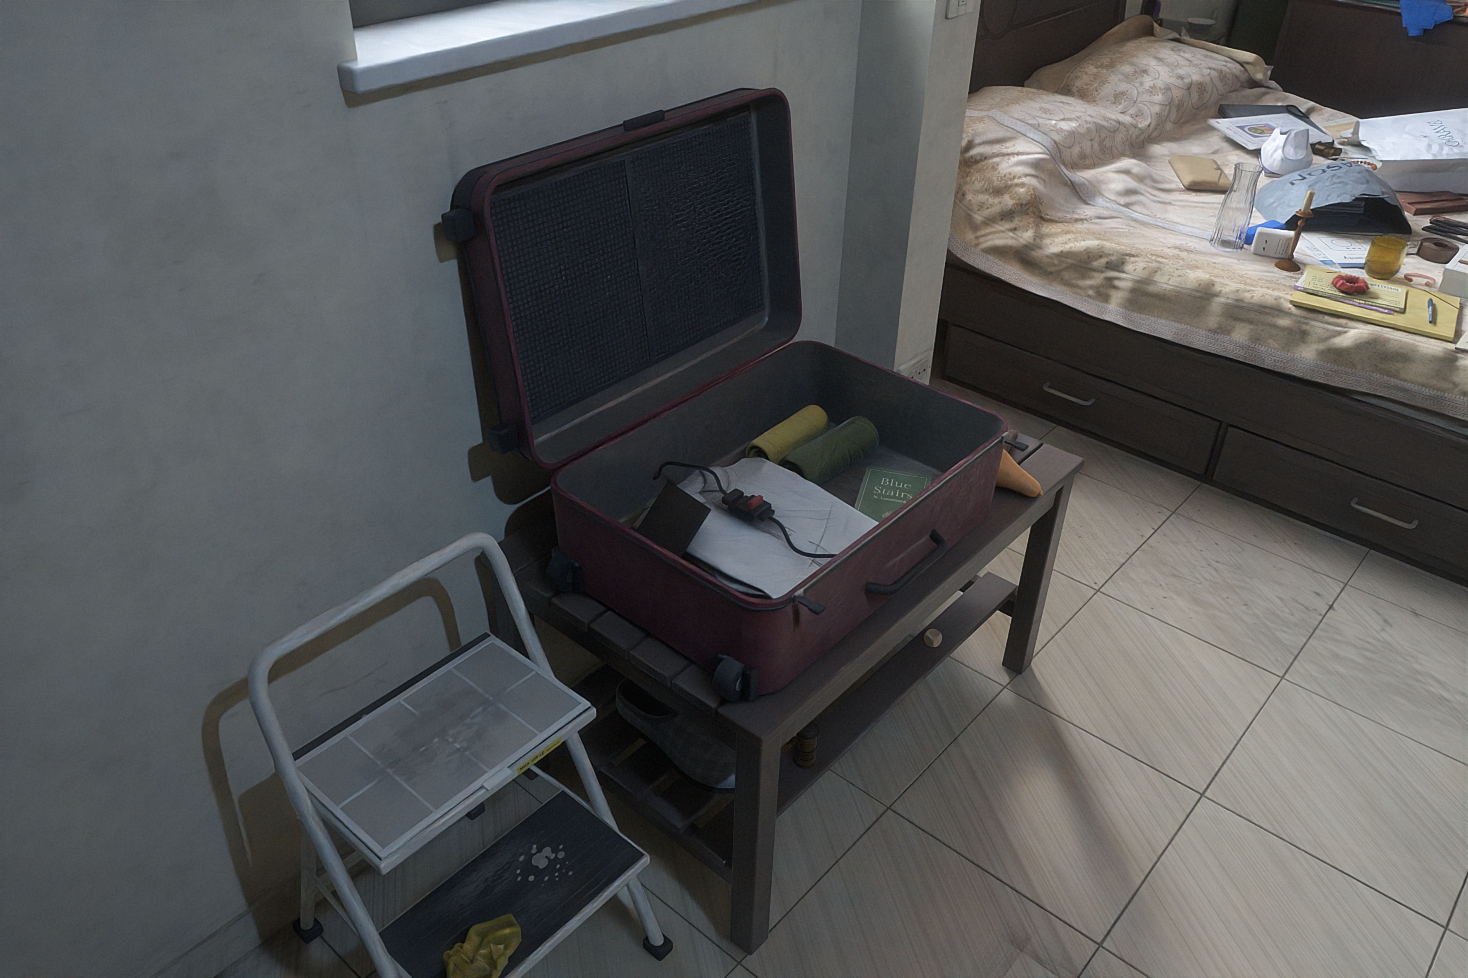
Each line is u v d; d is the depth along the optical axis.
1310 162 3.261
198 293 1.290
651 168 1.728
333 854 1.407
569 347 1.700
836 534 1.683
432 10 1.514
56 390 1.213
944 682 2.268
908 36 1.972
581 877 1.590
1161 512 2.763
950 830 1.971
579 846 1.633
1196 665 2.324
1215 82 3.713
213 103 1.220
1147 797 2.039
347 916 1.538
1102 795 2.041
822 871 1.896
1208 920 1.835
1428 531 2.529
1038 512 2.007
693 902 1.843
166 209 1.226
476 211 1.464
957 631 2.131
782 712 1.509
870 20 2.008
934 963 1.762
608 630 1.634
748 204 1.920
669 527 1.638
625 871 1.603
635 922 1.811
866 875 1.892
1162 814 2.009
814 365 2.025
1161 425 2.856
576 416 1.753
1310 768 2.103
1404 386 2.462
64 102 1.111
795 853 1.925
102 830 1.475
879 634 1.639
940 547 1.670
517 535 1.814
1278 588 2.533
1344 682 2.291
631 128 1.611
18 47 1.064
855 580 1.568
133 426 1.293
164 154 1.202
